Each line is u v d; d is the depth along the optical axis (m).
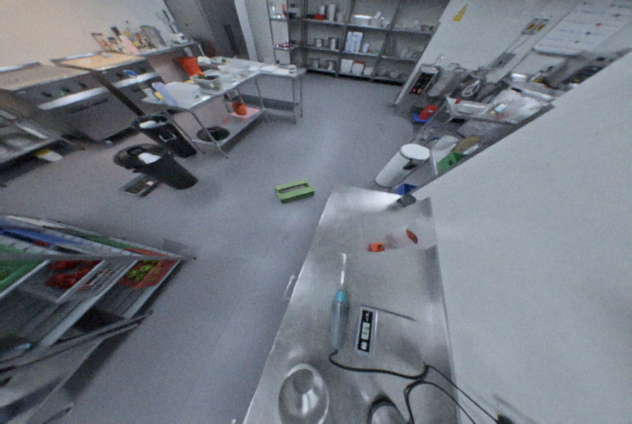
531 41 2.393
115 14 2.373
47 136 2.020
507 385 0.369
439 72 2.686
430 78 2.732
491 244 0.511
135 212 1.719
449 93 2.845
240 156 2.380
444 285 0.618
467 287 0.533
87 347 0.909
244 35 3.948
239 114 2.533
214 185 2.011
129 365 1.044
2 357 0.813
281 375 0.491
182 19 2.972
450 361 0.491
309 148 2.599
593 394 0.272
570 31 2.225
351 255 0.682
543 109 0.509
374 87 4.541
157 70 3.060
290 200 1.894
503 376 0.380
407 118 3.465
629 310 0.269
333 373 0.500
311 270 0.681
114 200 1.795
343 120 3.244
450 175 0.813
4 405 0.774
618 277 0.289
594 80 0.419
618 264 0.294
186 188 1.942
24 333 0.764
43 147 2.207
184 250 1.507
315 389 0.471
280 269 1.453
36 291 0.753
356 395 0.475
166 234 1.591
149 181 1.903
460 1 2.214
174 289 1.313
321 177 2.207
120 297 1.155
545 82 2.758
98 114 2.091
